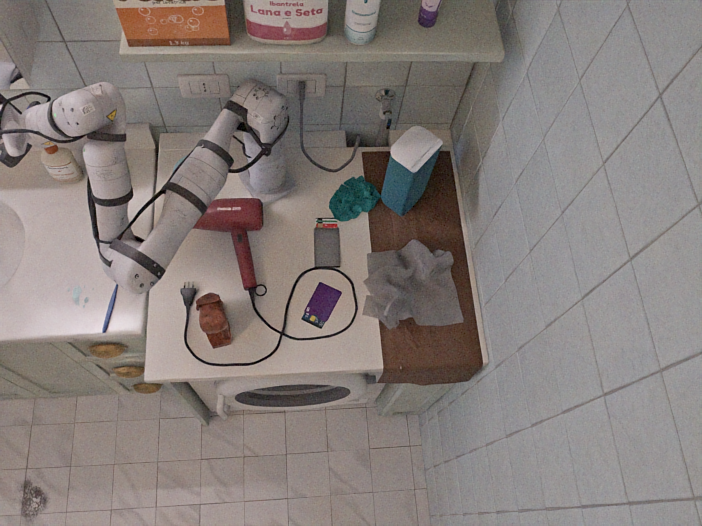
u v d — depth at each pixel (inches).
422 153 52.14
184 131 61.92
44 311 55.00
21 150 40.97
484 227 55.08
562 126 38.75
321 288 56.22
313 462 83.52
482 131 54.61
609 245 33.57
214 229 56.05
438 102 60.61
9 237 64.77
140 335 55.36
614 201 33.02
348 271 57.20
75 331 54.50
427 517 81.82
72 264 57.06
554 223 40.58
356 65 54.79
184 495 80.40
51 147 55.73
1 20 40.71
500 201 50.66
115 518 78.52
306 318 54.94
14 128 40.64
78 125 38.04
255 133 50.50
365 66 55.00
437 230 59.73
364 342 54.52
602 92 33.65
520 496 48.18
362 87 57.68
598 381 35.26
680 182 27.19
